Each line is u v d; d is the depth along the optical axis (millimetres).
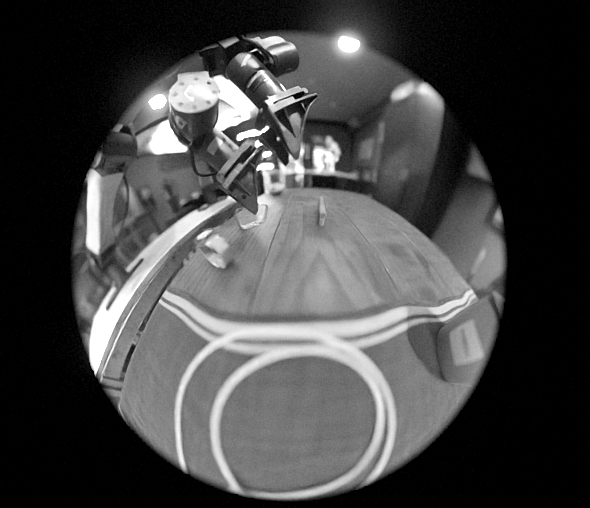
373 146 1300
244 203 170
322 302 97
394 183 791
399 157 561
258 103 65
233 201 415
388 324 69
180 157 1558
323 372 55
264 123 88
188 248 234
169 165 1336
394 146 549
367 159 1692
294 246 160
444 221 424
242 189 154
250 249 163
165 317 78
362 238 170
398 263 121
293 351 65
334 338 72
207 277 127
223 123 1328
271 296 105
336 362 59
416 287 87
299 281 116
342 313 85
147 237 1296
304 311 92
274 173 1859
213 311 91
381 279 106
